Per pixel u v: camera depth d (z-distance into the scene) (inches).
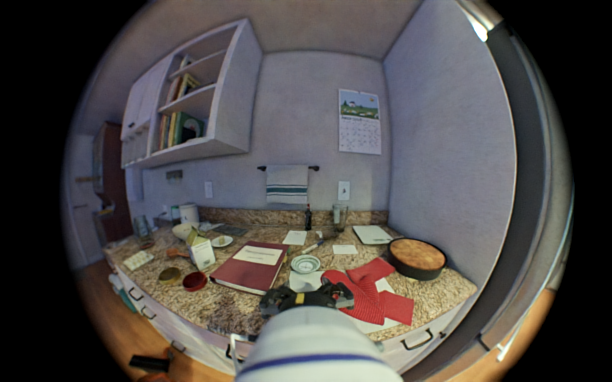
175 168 26.86
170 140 16.03
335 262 16.50
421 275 10.83
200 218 28.76
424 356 8.71
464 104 8.34
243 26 11.12
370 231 25.43
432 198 16.81
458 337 6.16
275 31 16.08
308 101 26.23
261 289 9.99
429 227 17.13
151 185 26.89
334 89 25.86
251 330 6.45
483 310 4.93
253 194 29.22
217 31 10.54
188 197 28.51
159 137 15.64
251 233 24.51
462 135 10.07
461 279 8.78
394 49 17.58
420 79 14.46
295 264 15.20
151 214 28.55
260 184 28.93
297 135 27.51
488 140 6.51
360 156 28.73
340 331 2.14
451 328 7.47
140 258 7.70
